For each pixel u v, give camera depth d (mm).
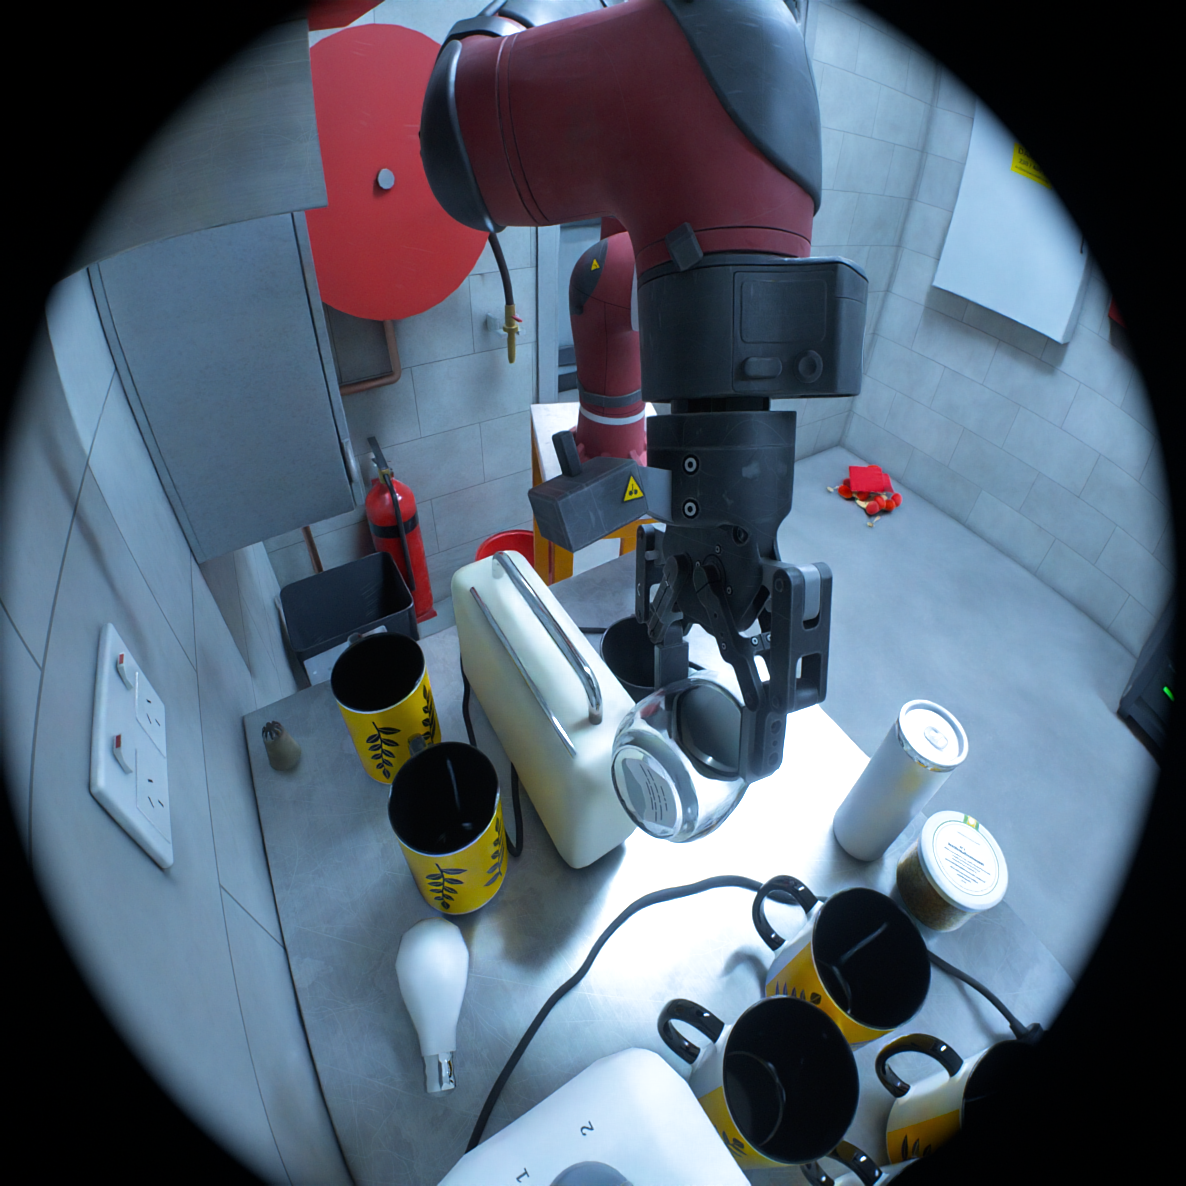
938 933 440
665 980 418
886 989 358
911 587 2176
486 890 431
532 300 1567
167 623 416
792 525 2444
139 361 453
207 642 532
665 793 265
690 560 283
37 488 236
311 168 280
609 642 563
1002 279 1897
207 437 528
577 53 201
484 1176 178
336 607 1432
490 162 233
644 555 330
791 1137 319
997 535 2392
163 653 384
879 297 2492
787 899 461
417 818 448
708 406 239
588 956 424
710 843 500
